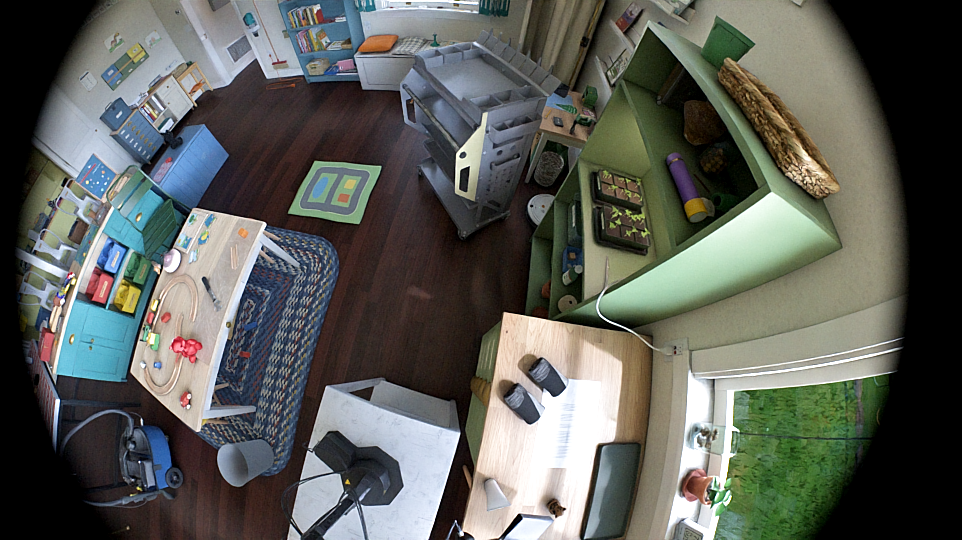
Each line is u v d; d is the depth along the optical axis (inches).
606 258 34.06
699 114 18.50
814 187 8.07
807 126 9.92
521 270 69.29
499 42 42.22
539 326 32.36
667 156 20.41
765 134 9.56
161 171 56.42
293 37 80.21
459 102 38.49
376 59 85.67
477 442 32.39
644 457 25.30
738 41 11.69
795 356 10.52
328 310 62.31
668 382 26.42
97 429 31.88
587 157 40.84
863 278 5.62
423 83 50.42
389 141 86.19
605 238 34.13
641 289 22.97
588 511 22.35
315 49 87.30
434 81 42.15
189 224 45.95
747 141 9.58
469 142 39.07
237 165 81.43
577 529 21.62
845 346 6.23
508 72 42.56
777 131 8.63
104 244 41.29
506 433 27.05
